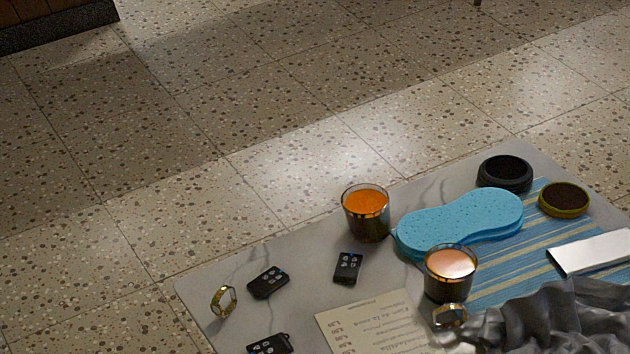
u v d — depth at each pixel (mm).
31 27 2890
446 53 2799
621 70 2678
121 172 2443
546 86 2637
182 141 2533
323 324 1182
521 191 1339
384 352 1141
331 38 2903
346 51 2839
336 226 1325
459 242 1252
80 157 2503
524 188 1336
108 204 2346
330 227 1324
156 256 2190
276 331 1180
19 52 2942
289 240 1308
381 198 1250
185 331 2006
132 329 2019
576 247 1242
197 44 2920
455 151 2432
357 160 2426
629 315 1124
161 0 3154
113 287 2120
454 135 2485
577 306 1160
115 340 1997
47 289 2126
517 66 2724
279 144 2498
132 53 2900
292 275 1255
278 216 2275
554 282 1128
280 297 1225
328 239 1305
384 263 1262
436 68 2739
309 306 1209
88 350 1980
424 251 1237
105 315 2055
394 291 1219
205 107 2651
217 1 3126
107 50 2922
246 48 2885
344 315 1191
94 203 2352
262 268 1268
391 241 1295
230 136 2538
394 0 3065
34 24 2887
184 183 2393
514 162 1361
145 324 2028
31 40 2931
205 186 2379
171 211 2311
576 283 1180
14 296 2115
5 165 2494
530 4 2995
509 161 1364
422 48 2828
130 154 2501
